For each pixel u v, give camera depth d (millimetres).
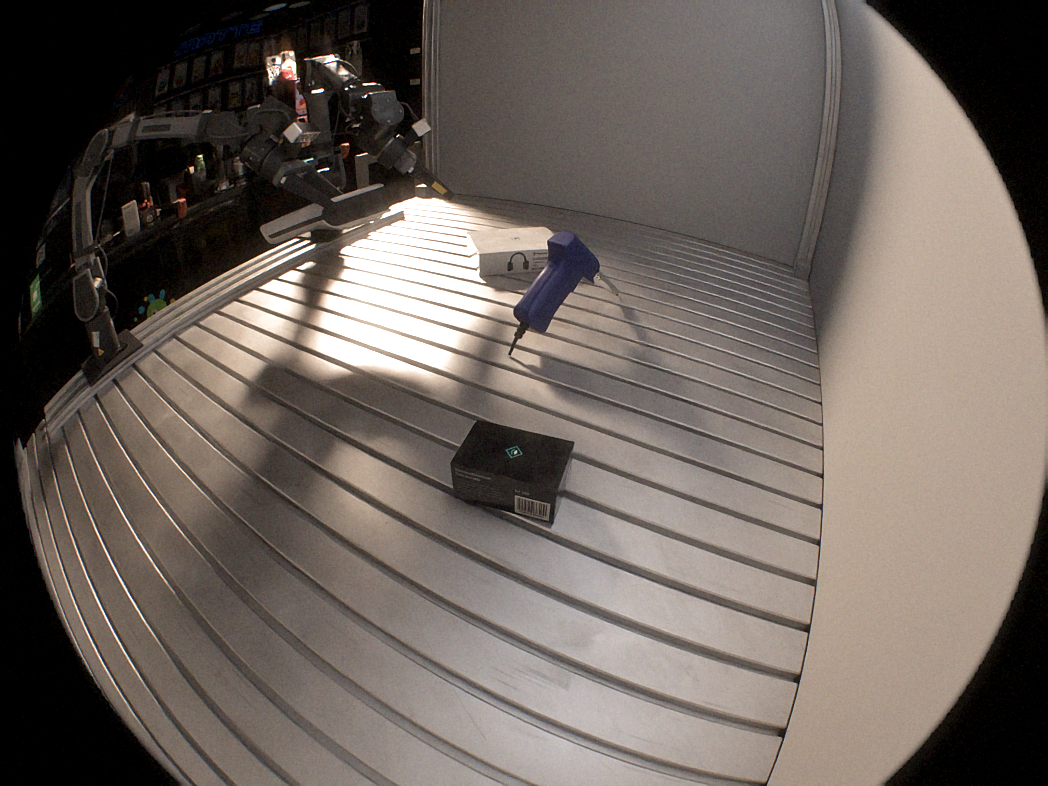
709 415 532
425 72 1100
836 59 614
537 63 999
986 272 153
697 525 405
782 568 363
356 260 892
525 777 230
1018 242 95
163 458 430
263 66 2049
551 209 1211
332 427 494
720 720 266
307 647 303
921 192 269
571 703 276
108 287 929
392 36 1768
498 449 412
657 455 477
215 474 421
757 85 792
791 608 328
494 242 841
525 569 367
